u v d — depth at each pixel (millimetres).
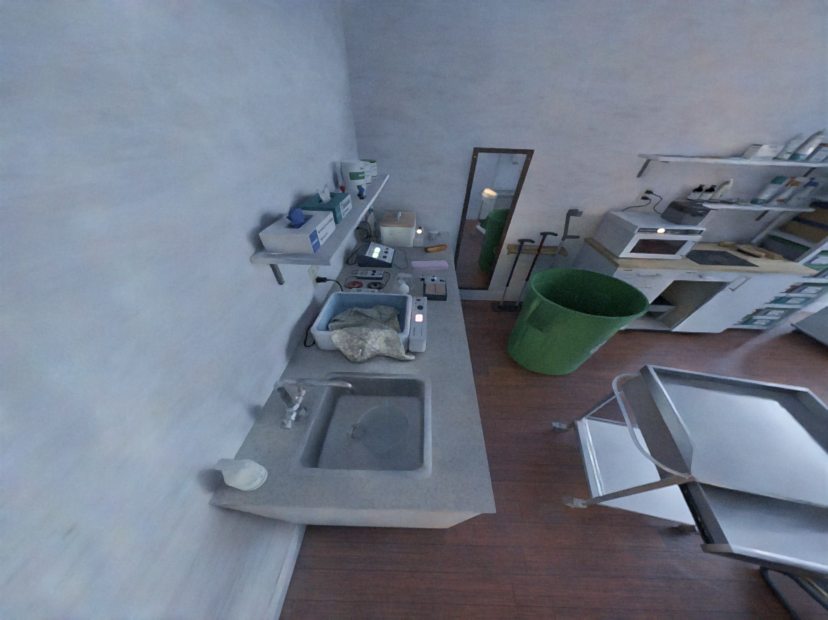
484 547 1155
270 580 930
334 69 1240
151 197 444
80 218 353
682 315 2196
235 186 639
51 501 342
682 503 1145
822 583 987
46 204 321
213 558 642
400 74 1451
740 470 770
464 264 2399
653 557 1146
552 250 2179
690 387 1009
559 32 1321
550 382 1894
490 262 2376
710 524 721
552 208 1998
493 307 2616
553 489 1345
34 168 309
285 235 689
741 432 866
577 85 1469
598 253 2007
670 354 2164
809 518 772
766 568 1095
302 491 638
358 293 1149
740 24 1288
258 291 757
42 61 310
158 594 501
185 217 510
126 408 425
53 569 348
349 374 926
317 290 1199
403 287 1216
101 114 369
